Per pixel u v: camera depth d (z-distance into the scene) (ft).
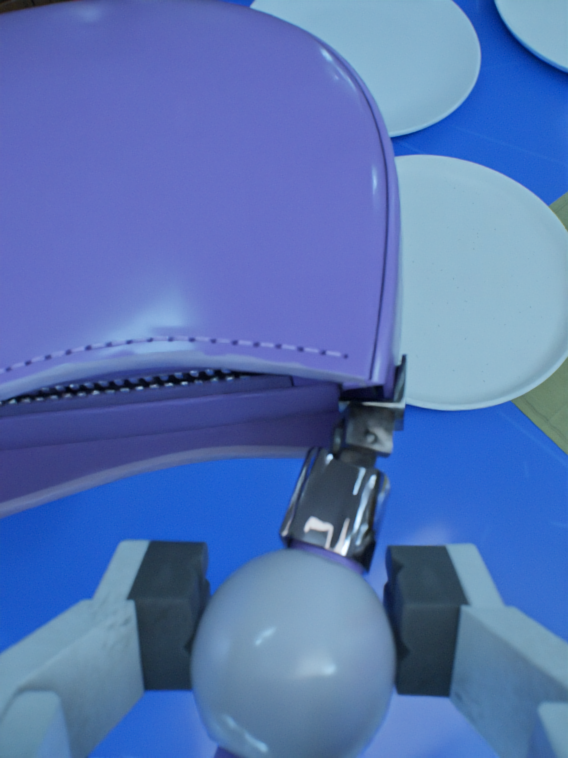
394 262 0.357
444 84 2.042
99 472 0.442
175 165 0.384
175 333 0.331
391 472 1.540
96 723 0.264
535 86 2.093
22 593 1.413
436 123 2.017
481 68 2.124
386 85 2.045
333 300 0.334
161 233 0.361
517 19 2.187
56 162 0.398
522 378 1.605
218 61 0.431
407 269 1.749
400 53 2.108
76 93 0.429
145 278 0.348
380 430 0.336
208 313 0.334
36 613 1.396
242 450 0.426
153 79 0.426
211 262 0.348
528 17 2.196
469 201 1.851
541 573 1.447
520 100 2.065
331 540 0.295
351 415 0.336
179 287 0.343
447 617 0.272
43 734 0.202
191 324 0.332
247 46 0.441
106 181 0.384
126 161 0.390
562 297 1.712
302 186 0.370
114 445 0.460
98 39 0.465
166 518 1.487
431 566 0.296
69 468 0.452
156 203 0.371
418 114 1.976
